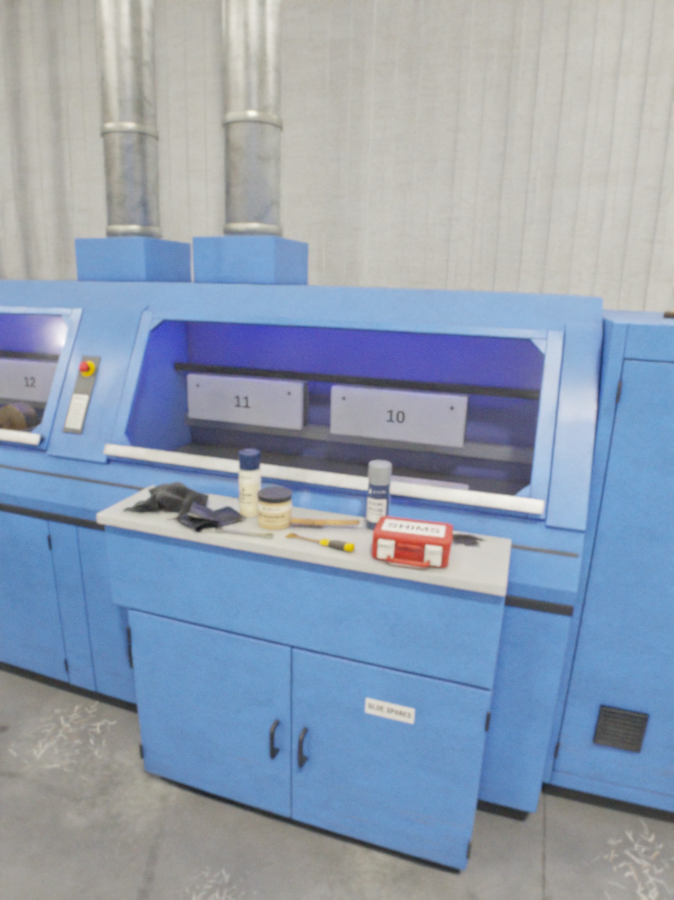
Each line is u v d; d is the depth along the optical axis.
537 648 1.730
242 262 2.367
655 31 3.082
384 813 1.731
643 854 1.839
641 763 1.878
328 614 1.610
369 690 1.630
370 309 1.992
